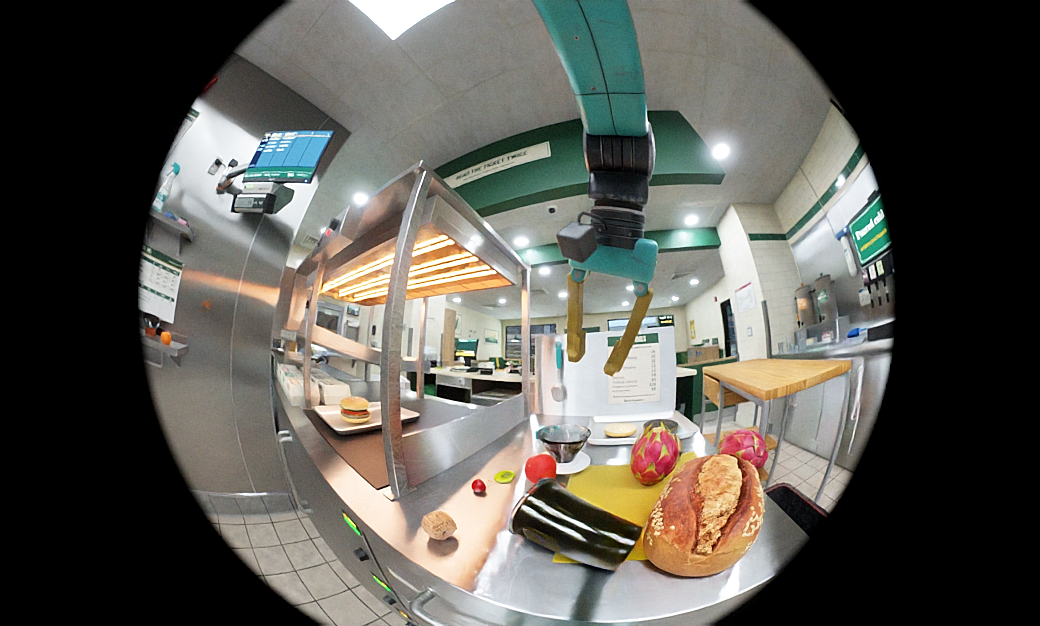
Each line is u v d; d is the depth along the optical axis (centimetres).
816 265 67.4
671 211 204.8
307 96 52.9
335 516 19.6
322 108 70.3
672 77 61.7
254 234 53.1
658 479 22.1
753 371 57.4
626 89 9.6
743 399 63.6
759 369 56.4
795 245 99.4
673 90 71.1
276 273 69.5
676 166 81.9
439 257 66.5
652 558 7.7
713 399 82.4
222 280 35.3
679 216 210.5
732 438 19.2
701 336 535.4
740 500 6.5
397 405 27.5
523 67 78.8
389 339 28.5
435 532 14.2
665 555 6.8
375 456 32.8
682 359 629.2
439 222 45.0
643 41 44.6
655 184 93.7
